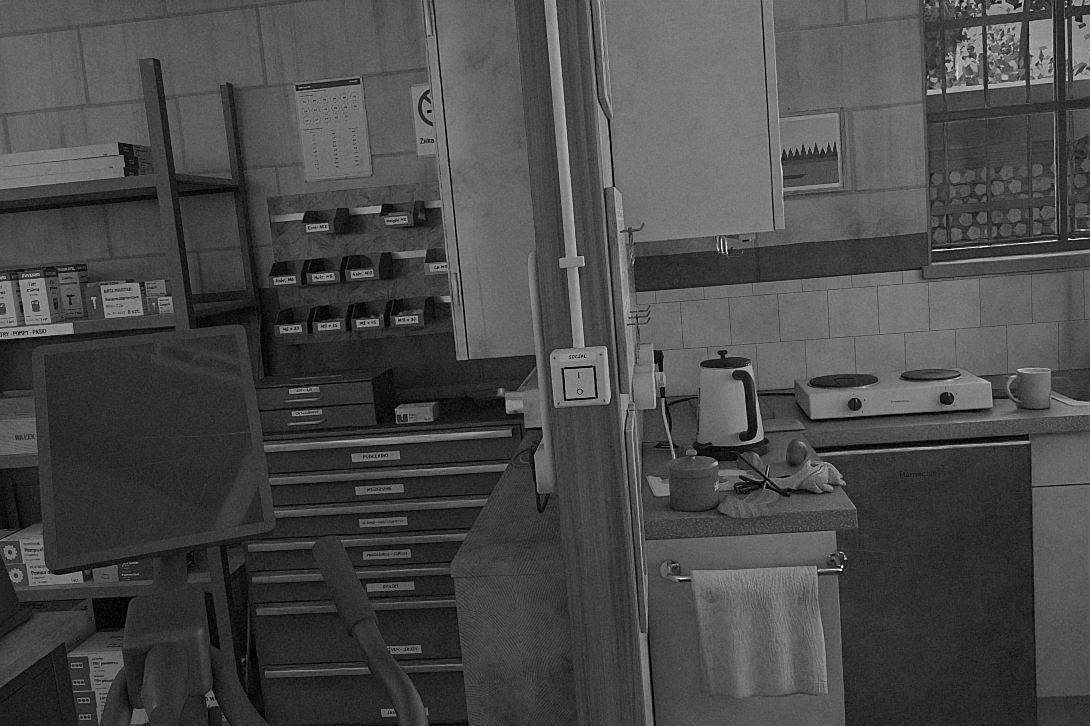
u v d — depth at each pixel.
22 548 2.867
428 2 1.425
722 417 2.226
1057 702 2.580
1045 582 2.474
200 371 1.323
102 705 2.922
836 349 3.015
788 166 2.950
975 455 2.407
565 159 1.330
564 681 1.539
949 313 2.966
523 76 1.336
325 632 2.829
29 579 2.875
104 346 1.305
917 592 2.470
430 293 3.107
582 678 1.451
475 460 2.711
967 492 2.422
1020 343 2.957
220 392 1.317
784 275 3.003
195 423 1.289
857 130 2.921
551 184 1.353
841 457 2.441
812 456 2.198
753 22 1.713
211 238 3.171
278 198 3.113
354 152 3.079
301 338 3.171
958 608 2.465
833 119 2.918
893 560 2.465
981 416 2.445
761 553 1.825
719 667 1.800
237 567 2.881
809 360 3.028
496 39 1.430
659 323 3.059
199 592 1.095
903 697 2.512
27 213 3.223
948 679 2.494
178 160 3.146
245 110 3.100
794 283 3.000
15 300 2.770
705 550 1.836
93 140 3.165
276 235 3.131
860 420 2.519
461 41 1.435
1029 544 2.425
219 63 3.088
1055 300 2.929
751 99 1.731
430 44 1.440
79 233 3.215
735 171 1.752
